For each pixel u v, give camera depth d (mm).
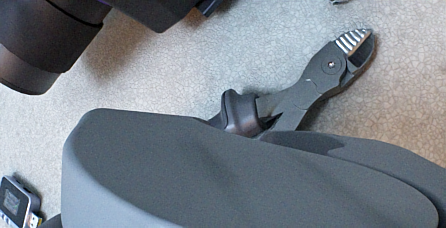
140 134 66
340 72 207
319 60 214
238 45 254
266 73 241
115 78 299
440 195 50
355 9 222
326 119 218
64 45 240
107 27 315
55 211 304
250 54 248
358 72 207
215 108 252
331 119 217
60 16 225
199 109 258
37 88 254
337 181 52
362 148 80
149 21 241
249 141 72
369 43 207
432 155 187
